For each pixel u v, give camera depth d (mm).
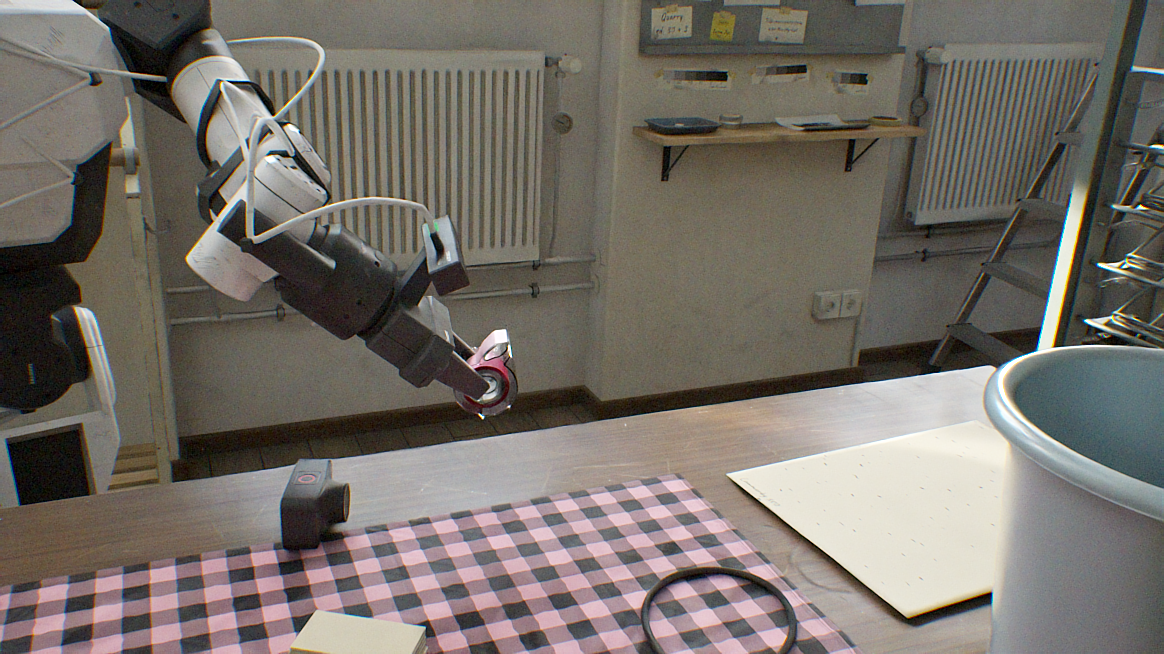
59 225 1196
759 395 3577
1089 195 1416
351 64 2719
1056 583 677
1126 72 1362
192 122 1205
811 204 3407
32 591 902
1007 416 684
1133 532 621
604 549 999
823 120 3266
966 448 1230
